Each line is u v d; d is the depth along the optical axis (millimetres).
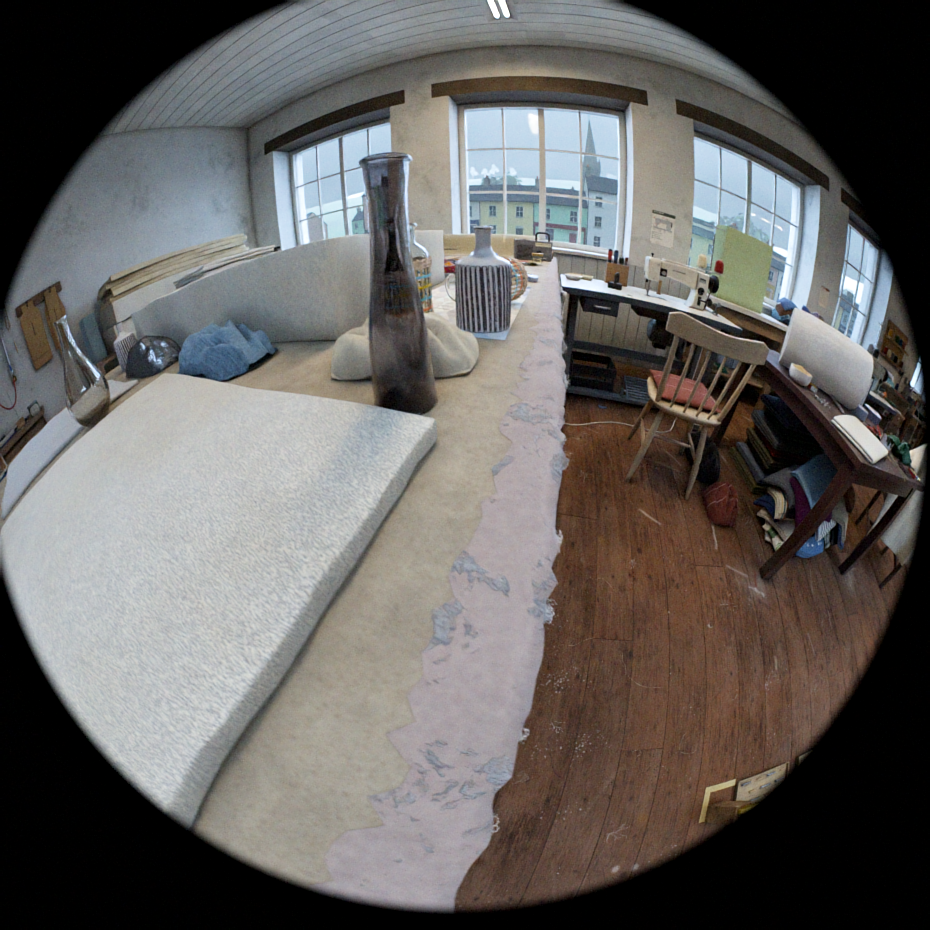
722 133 920
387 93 1486
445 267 1069
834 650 376
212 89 736
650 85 891
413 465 235
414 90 1448
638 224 1784
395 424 249
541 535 185
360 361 354
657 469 1460
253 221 2561
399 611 152
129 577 117
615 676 713
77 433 324
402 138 1801
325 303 463
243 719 83
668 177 1419
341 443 231
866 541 497
